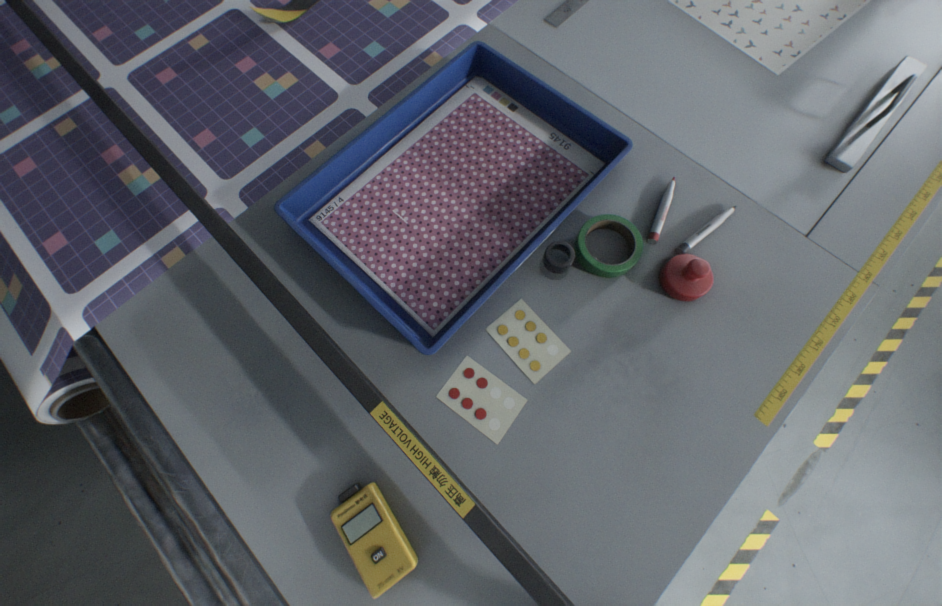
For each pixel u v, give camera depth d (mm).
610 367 532
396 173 636
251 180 647
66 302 586
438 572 461
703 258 580
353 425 517
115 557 1251
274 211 627
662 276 560
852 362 1384
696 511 474
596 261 557
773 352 533
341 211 616
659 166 635
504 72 670
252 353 553
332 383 536
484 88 689
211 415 527
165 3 793
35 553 1261
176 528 635
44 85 729
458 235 597
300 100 700
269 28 761
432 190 624
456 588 455
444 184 627
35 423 1394
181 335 564
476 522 401
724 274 571
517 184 623
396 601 453
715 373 526
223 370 546
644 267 578
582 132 641
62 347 577
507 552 392
